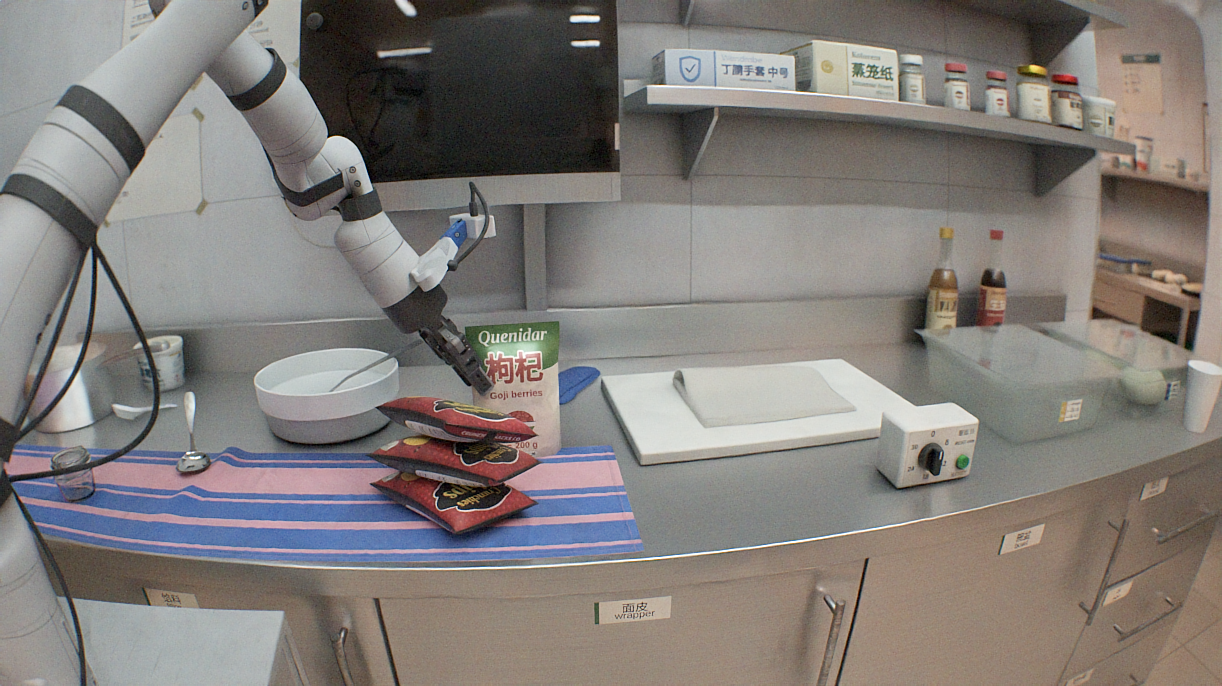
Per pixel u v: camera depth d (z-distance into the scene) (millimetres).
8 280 311
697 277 1366
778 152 1318
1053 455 836
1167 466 775
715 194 1328
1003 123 1078
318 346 1301
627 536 732
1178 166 2059
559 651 735
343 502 796
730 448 916
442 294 835
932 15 1268
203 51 434
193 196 1213
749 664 771
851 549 717
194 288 1262
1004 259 1430
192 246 1240
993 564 783
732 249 1359
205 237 1240
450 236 839
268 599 685
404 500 759
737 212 1341
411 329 819
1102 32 2523
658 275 1357
